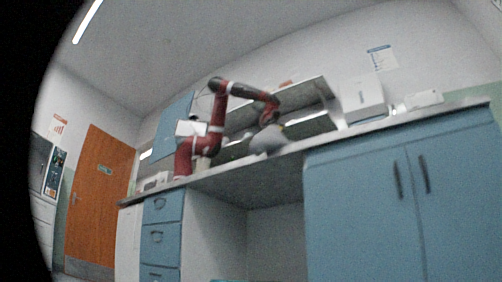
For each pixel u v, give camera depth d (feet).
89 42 6.150
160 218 4.357
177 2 6.072
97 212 7.803
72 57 6.364
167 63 8.537
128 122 10.722
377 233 2.536
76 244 6.311
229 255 4.923
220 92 4.835
